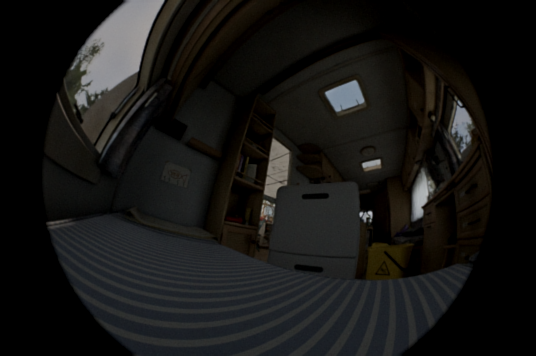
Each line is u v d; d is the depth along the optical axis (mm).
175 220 812
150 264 124
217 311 83
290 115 1649
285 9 418
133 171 643
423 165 1220
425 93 448
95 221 116
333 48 729
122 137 310
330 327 62
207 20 226
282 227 804
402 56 475
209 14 203
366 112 1302
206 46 362
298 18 562
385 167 2264
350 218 635
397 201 2267
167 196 807
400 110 1054
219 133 1222
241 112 1375
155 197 740
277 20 607
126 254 105
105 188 361
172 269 147
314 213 748
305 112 1559
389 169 2292
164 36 199
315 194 806
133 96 351
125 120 302
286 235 770
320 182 2238
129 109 350
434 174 878
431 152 893
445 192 347
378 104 1133
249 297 131
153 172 756
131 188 617
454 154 387
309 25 606
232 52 787
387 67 691
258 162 1312
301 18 557
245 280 194
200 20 215
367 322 51
